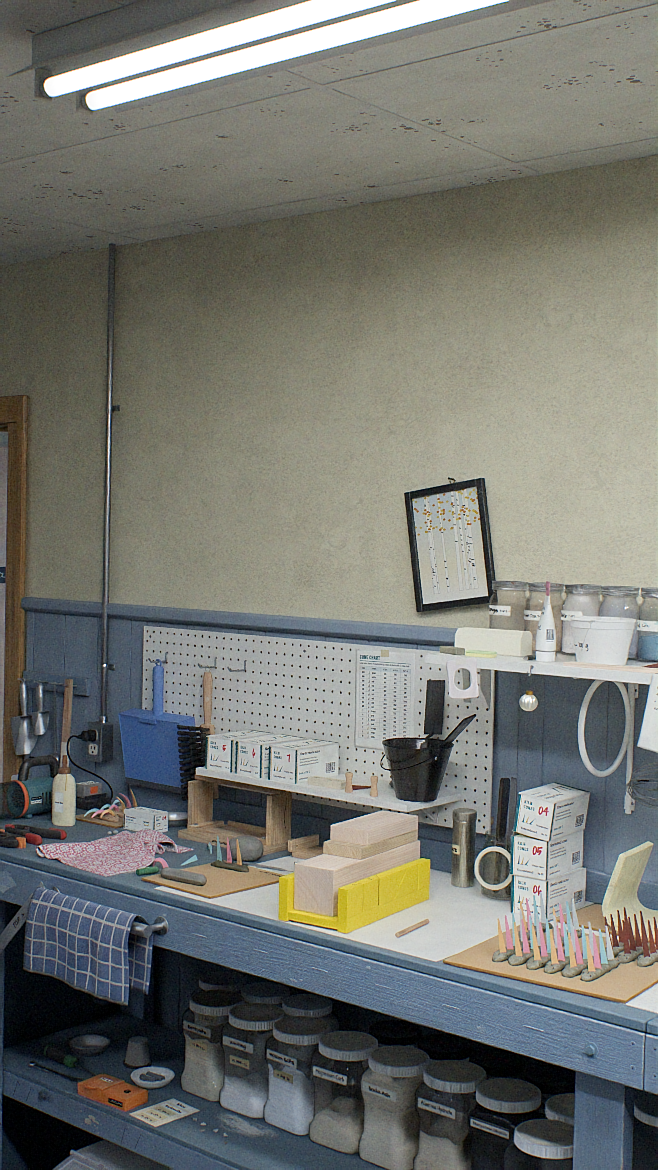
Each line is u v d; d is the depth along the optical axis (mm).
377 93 2451
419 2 1839
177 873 2931
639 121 2578
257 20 1906
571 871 2806
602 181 2873
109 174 3054
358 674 3255
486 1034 2352
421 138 2722
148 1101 3130
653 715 2447
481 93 2438
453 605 3094
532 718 2986
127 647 3797
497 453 3044
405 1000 2460
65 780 3488
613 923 2498
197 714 3595
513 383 3015
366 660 3240
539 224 2970
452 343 3116
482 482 3041
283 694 3406
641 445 2824
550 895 2741
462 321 3098
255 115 2598
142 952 2864
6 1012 3477
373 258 3254
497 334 3040
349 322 3302
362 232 3274
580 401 2912
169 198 3261
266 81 2401
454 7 1806
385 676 3205
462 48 2216
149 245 3735
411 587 3196
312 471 3381
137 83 2182
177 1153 2943
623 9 2037
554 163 2879
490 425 3054
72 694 3883
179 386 3669
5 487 5150
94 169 3015
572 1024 2246
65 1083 3220
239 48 2094
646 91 2405
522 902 2761
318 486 3369
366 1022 3284
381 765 2990
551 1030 2271
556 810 2724
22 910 3136
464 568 3083
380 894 2697
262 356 3480
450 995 2398
